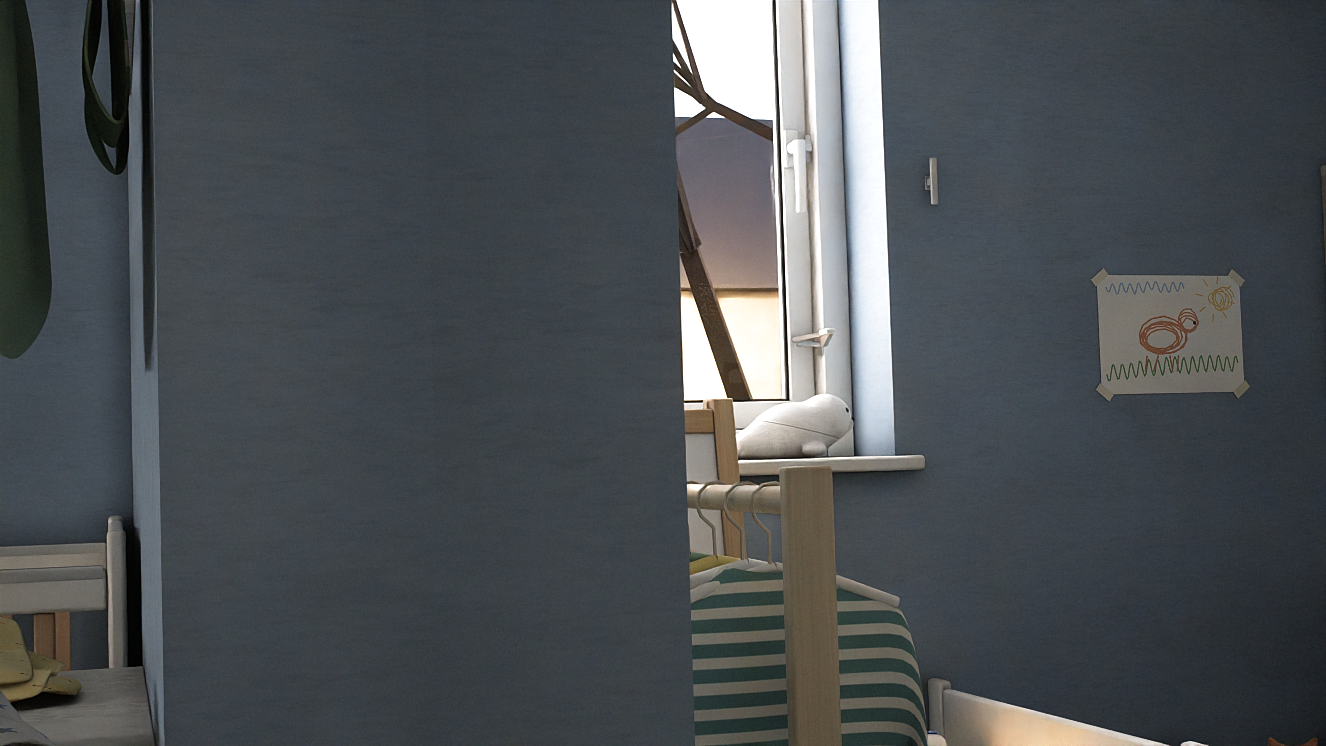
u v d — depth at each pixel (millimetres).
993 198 2915
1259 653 3028
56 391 2435
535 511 1104
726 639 1497
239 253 1056
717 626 1496
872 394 2912
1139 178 3007
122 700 1500
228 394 1049
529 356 1108
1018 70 2944
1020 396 2910
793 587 1435
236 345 1052
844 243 3000
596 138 1131
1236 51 3085
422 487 1082
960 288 2886
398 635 1072
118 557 1816
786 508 1440
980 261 2901
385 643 1070
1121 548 2954
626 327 1130
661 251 1140
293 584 1054
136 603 2263
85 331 2451
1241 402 3046
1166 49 3039
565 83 1126
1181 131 3039
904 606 2821
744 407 2964
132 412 2357
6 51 1076
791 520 1437
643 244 1136
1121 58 3010
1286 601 3052
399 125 1091
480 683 1086
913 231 2865
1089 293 2963
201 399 1044
